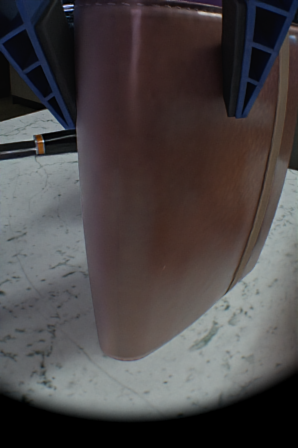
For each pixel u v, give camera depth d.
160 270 0.081
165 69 0.063
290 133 0.126
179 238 0.082
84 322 0.126
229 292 0.145
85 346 0.109
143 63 0.061
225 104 0.074
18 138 0.394
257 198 0.115
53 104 0.073
